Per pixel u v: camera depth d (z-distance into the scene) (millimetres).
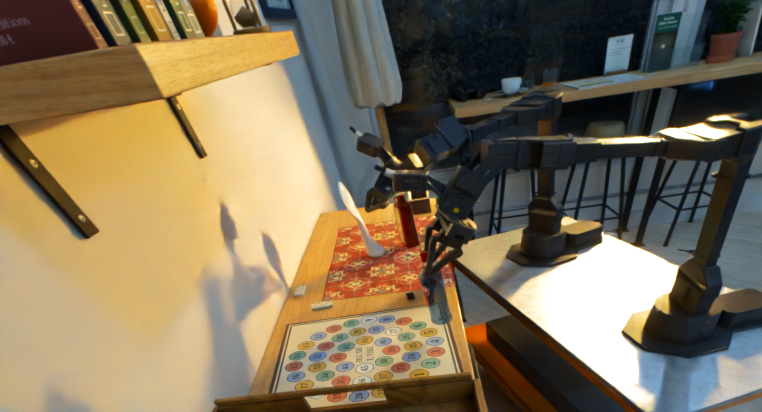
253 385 758
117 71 274
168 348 556
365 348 790
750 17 1789
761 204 2568
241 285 789
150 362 519
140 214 543
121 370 472
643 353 868
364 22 1434
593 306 1020
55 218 419
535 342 1405
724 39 1796
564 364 1303
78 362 419
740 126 558
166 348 552
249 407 577
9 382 351
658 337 875
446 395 574
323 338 834
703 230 726
